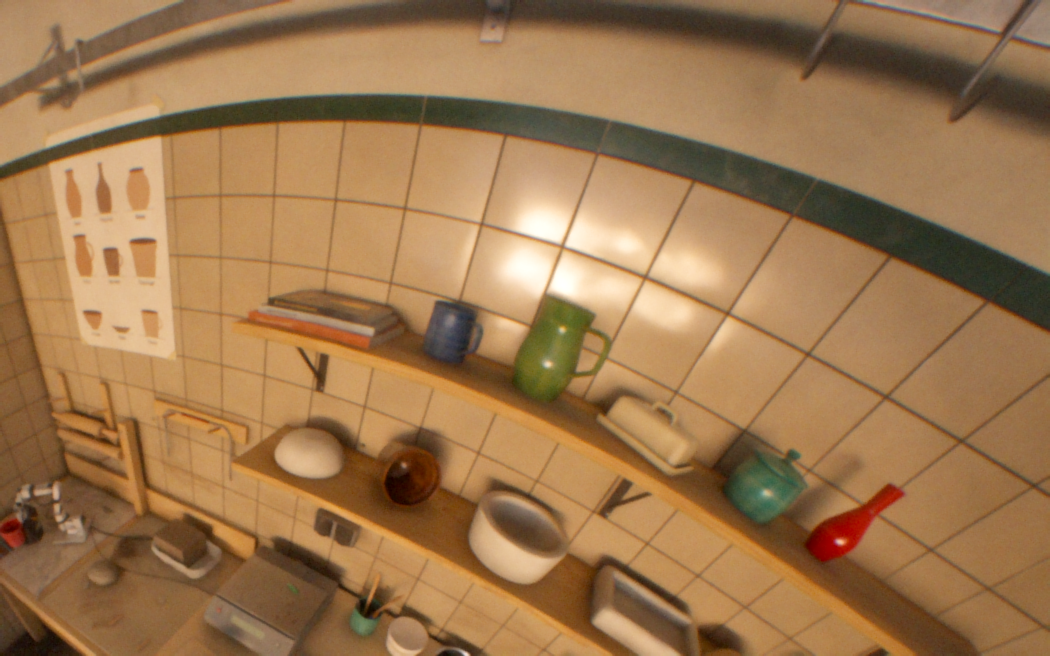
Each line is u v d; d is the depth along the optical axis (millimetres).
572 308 411
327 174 553
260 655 1239
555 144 341
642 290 409
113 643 1367
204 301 924
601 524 723
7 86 516
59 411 1682
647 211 332
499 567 741
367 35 340
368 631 1268
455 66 326
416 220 544
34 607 1488
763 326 322
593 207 373
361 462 975
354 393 899
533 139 352
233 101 505
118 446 1595
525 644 1077
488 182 433
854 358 258
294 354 911
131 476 1585
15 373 1440
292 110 480
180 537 1520
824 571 345
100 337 1213
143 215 798
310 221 643
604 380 544
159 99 546
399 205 538
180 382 1184
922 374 208
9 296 1213
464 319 528
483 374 583
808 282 253
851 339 250
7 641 2194
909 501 280
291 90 453
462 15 271
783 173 203
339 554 1322
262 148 562
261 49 411
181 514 1652
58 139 701
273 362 960
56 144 715
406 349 622
